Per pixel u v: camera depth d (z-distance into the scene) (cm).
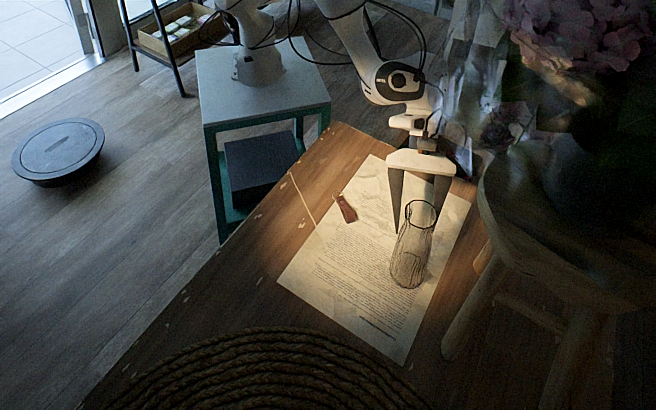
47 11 313.4
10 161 207.7
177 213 192.0
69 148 203.9
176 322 89.3
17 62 266.1
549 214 69.5
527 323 93.7
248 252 102.4
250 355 84.9
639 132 45.5
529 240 65.5
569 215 65.5
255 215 110.4
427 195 118.8
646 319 168.8
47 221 184.6
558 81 53.5
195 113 242.1
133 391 79.1
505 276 74.6
